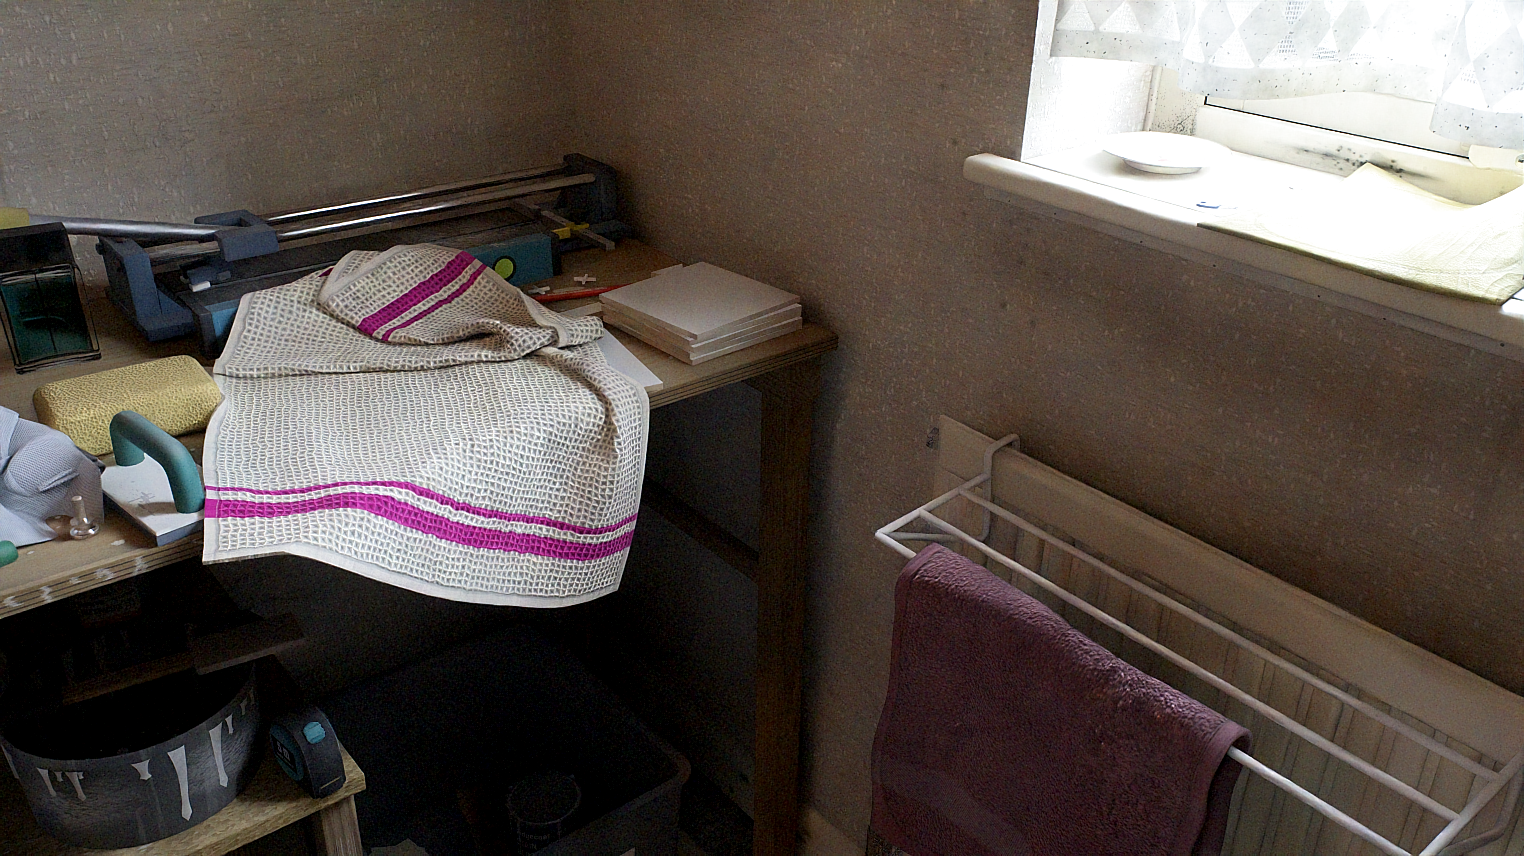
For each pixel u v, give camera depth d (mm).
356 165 1500
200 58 1351
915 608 1014
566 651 1733
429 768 1773
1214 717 842
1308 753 970
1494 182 982
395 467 1034
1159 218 971
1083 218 1053
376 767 1715
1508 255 849
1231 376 999
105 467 987
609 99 1589
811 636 1569
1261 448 996
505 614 1901
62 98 1284
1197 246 952
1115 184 1038
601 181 1543
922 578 999
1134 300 1050
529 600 1139
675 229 1554
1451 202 998
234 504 958
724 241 1481
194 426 1082
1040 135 1107
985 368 1206
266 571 1621
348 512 971
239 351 1204
